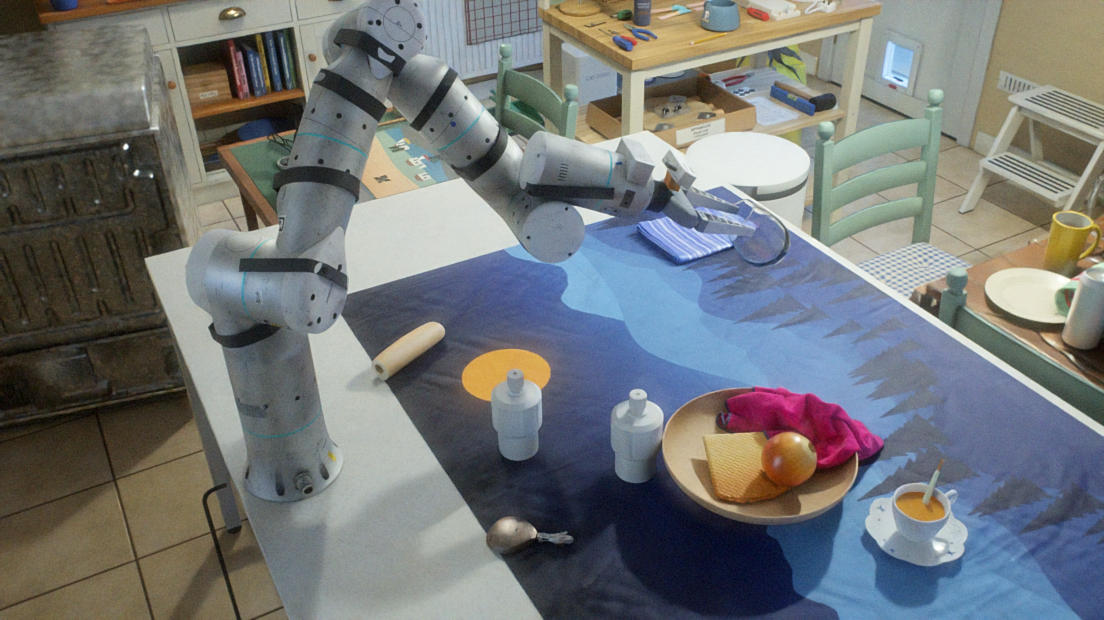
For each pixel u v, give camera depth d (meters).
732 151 2.854
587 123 3.545
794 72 4.422
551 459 1.639
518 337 1.922
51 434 2.968
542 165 1.520
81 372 2.923
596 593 1.411
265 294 1.357
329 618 1.385
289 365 1.464
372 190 2.696
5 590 2.486
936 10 4.414
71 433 2.970
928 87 4.576
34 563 2.556
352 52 1.426
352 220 2.316
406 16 1.440
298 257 1.361
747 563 1.451
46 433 2.972
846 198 2.677
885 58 4.738
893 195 4.094
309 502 1.570
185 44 3.785
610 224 2.276
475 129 1.580
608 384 1.798
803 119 3.588
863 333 1.911
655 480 1.595
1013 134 3.862
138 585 2.491
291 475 1.561
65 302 2.807
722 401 1.658
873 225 2.783
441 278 2.101
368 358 1.877
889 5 4.640
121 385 3.006
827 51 5.035
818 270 2.099
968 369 1.814
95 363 2.942
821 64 5.100
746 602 1.393
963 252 3.718
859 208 4.009
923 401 1.743
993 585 1.410
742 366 1.834
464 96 1.573
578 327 1.945
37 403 2.941
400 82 1.539
